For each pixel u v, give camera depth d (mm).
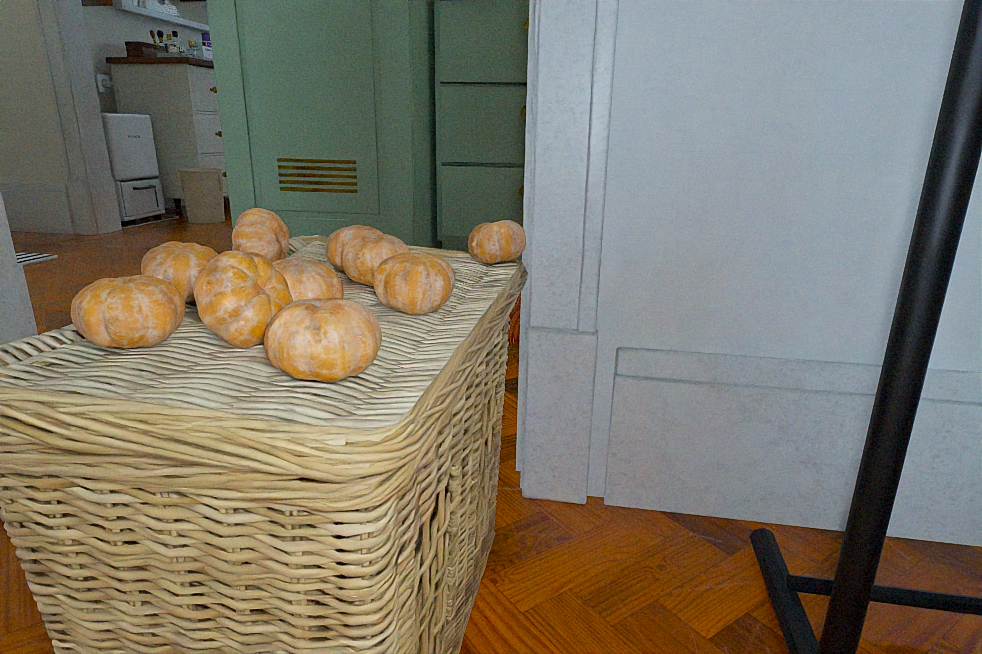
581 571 671
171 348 384
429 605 418
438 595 464
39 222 2687
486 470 619
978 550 715
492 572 668
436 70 1956
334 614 329
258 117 1905
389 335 422
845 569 457
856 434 706
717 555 700
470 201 2046
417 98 1866
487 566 677
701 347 725
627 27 637
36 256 2156
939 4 585
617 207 693
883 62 607
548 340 730
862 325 686
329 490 288
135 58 3021
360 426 296
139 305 360
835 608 469
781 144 645
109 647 373
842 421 704
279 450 278
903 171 633
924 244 380
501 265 653
